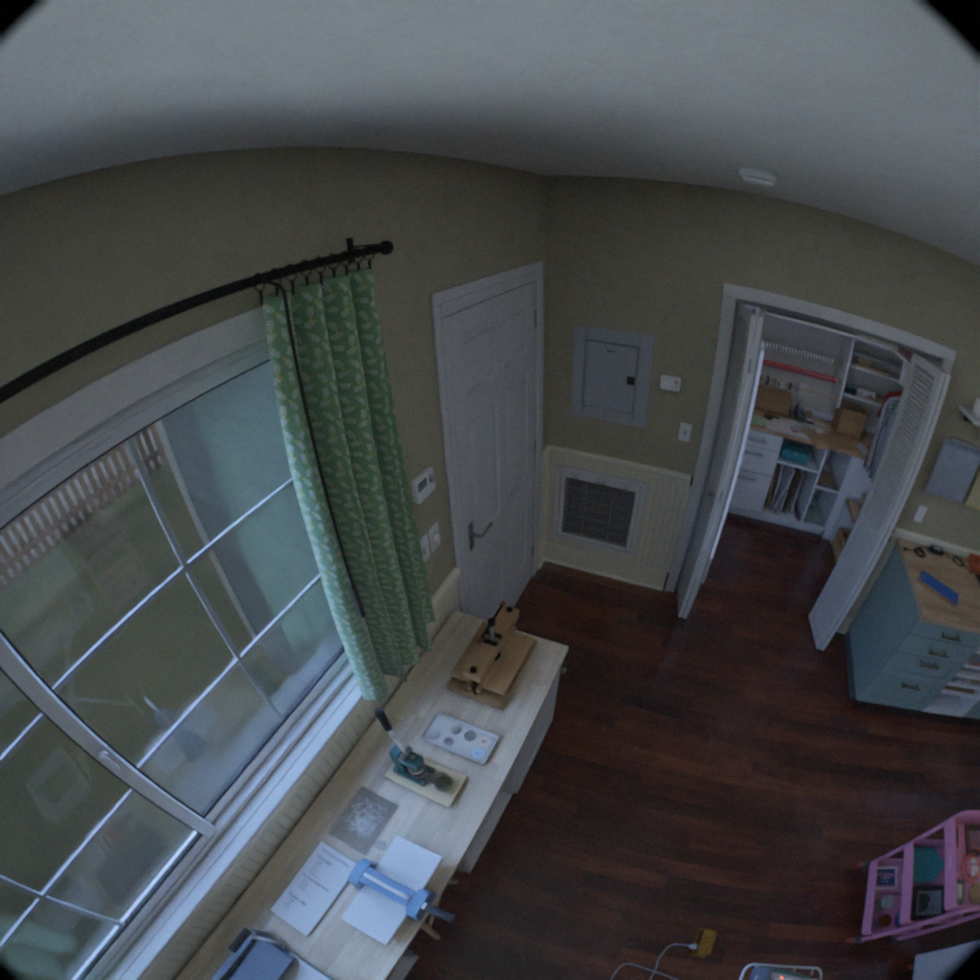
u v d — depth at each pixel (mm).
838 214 1448
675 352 2277
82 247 460
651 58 342
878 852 1282
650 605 3035
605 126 764
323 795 1365
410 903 963
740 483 3571
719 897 1396
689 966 1135
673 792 1928
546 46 343
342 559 1122
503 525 2547
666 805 1874
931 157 320
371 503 1201
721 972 1065
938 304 1363
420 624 1576
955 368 1453
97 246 484
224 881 918
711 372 2238
